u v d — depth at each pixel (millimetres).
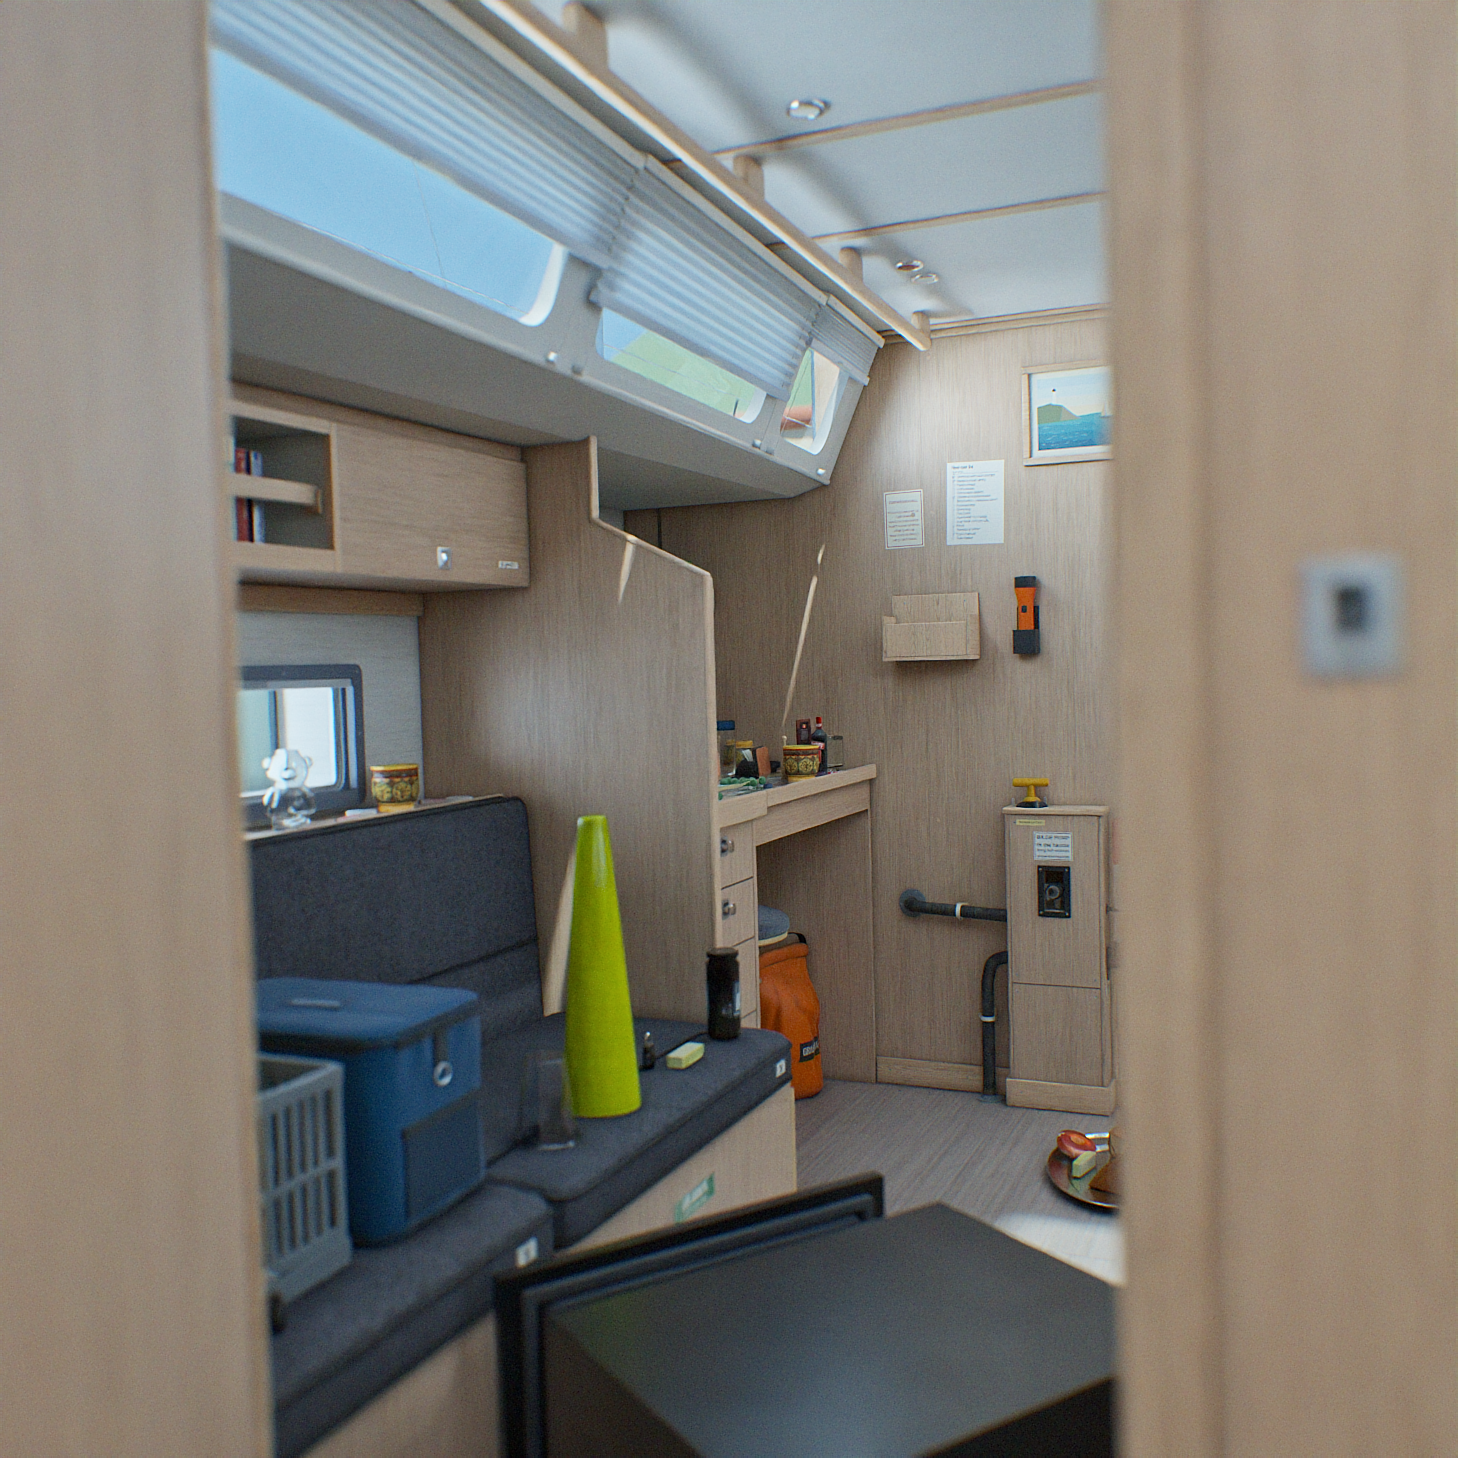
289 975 2181
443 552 2557
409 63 1756
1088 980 3476
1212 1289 685
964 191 2564
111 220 789
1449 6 618
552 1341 1524
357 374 2127
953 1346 1445
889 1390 1362
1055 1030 3515
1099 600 3506
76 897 735
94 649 759
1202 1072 669
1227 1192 680
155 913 820
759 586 3874
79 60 759
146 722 815
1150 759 671
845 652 3782
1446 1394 645
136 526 809
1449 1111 639
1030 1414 1325
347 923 2308
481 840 2678
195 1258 861
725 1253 1790
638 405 2668
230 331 1863
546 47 1739
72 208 748
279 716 2779
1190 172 651
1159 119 655
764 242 2842
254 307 1817
